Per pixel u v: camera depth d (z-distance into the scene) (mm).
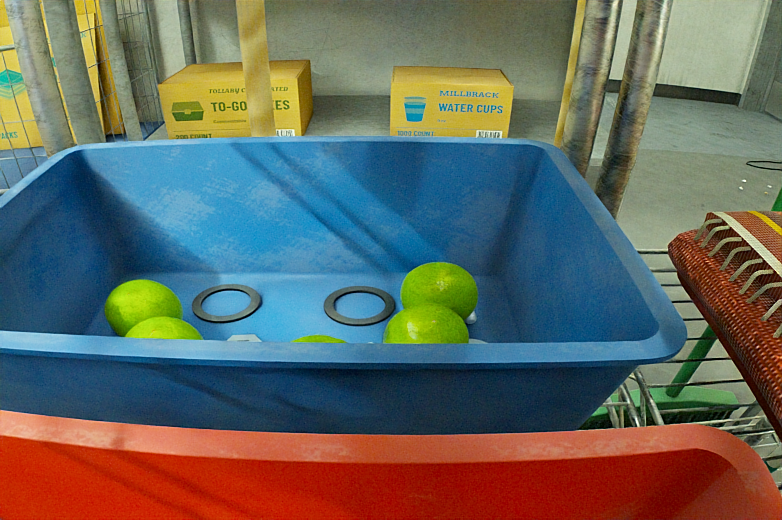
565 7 1715
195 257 440
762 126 2632
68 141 406
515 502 170
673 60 2824
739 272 347
